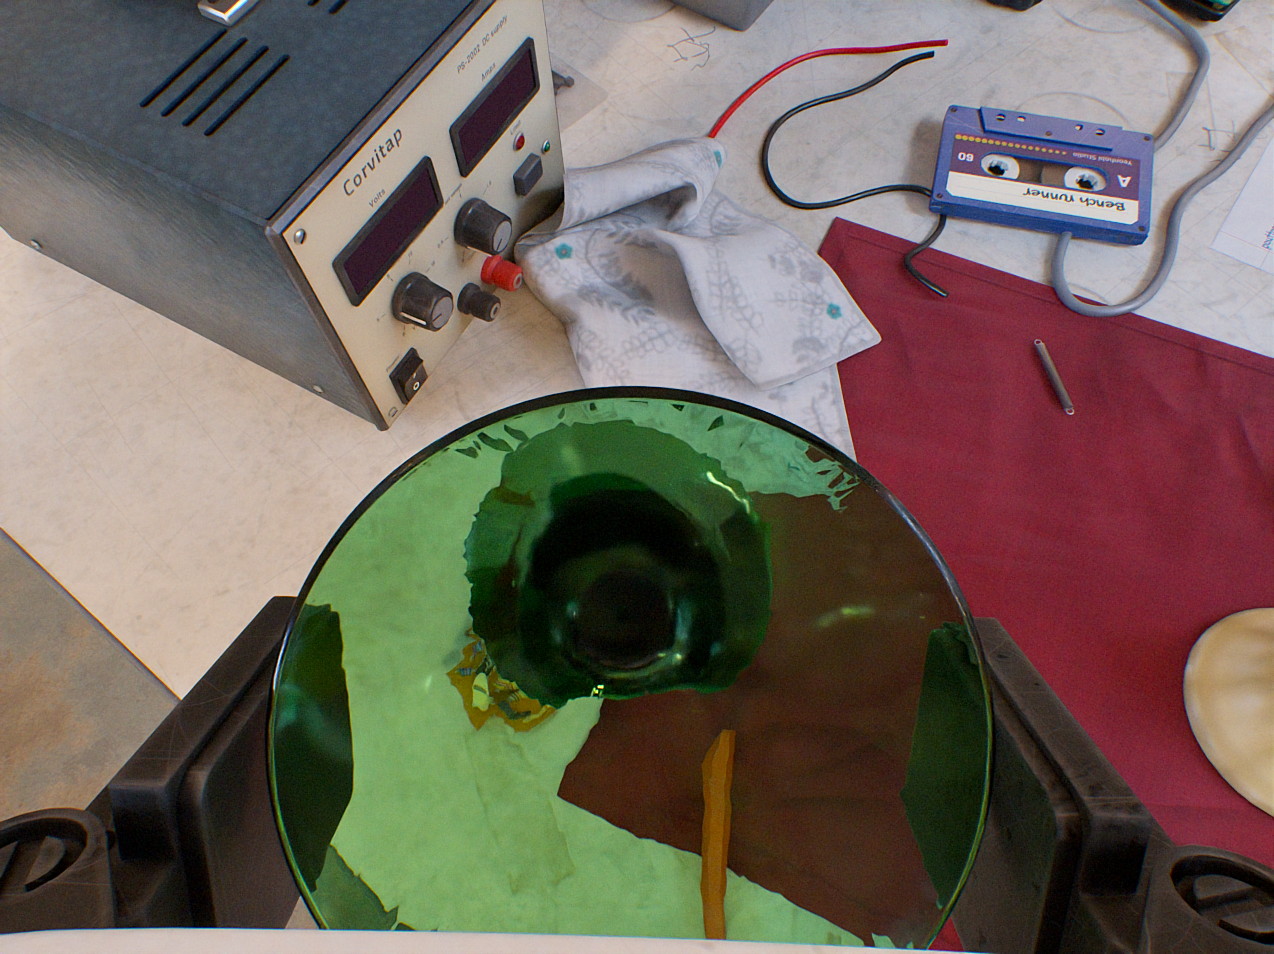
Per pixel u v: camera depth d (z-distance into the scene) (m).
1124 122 0.477
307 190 0.291
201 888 0.085
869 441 0.397
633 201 0.412
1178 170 0.461
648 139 0.483
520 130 0.387
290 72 0.316
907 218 0.453
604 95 0.498
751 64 0.505
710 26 0.520
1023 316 0.424
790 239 0.438
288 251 0.293
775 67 0.504
